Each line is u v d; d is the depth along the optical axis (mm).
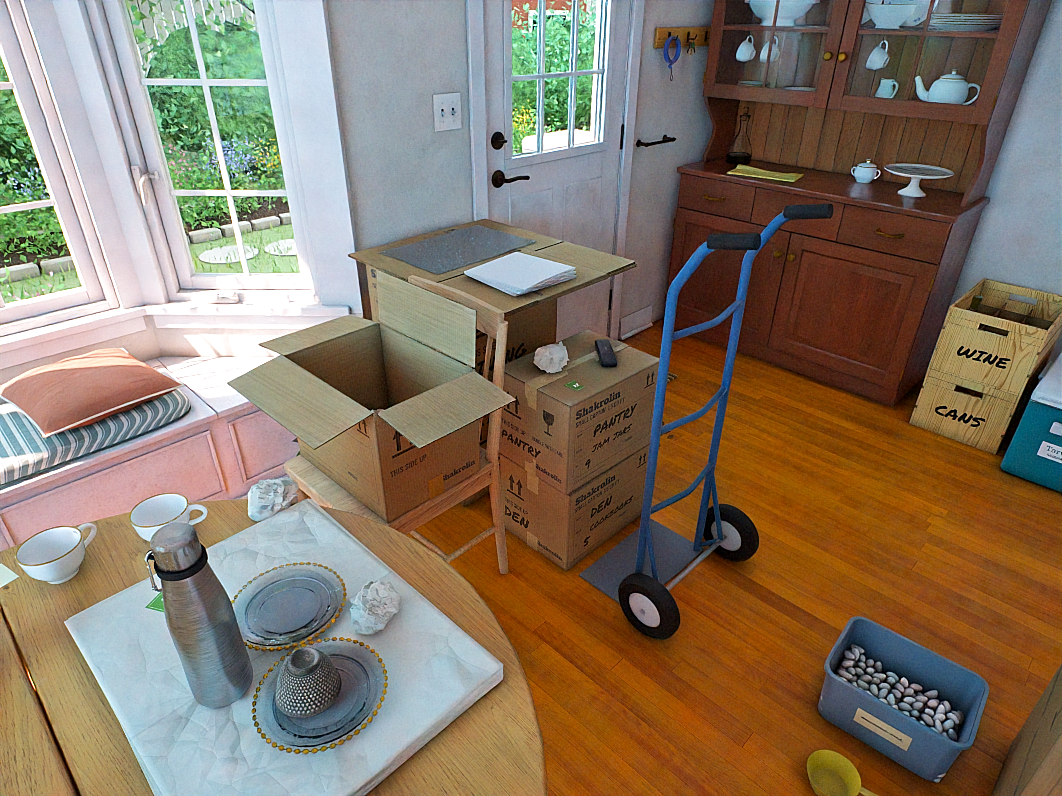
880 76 2925
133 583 1038
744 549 2076
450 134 2350
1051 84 2551
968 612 1980
